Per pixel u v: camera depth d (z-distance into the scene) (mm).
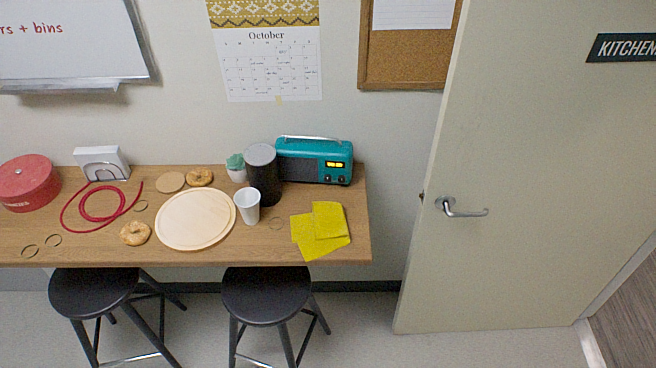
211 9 1212
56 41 1263
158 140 1563
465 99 1139
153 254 1385
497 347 2139
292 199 1527
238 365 2094
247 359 1884
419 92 1420
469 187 1392
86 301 1591
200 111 1470
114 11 1199
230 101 1439
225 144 1579
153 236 1430
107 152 1503
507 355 2113
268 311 1562
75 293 1613
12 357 2121
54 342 2170
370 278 2257
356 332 2197
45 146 1579
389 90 1414
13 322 2240
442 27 1243
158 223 1446
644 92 1143
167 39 1277
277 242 1411
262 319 1541
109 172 1568
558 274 1813
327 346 2152
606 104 1168
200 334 2196
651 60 1067
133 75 1350
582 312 2181
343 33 1268
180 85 1394
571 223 1556
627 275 1942
